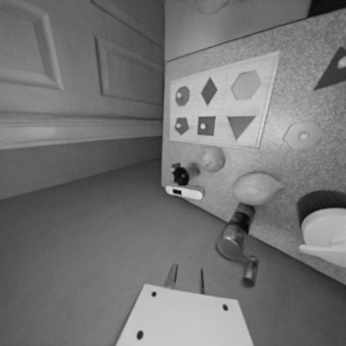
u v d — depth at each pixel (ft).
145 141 2.836
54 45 1.443
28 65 1.344
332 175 0.639
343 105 0.549
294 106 0.675
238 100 0.837
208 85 0.966
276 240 0.935
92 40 1.711
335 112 0.573
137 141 2.668
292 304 0.674
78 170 1.945
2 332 0.491
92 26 1.651
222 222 1.320
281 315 0.629
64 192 1.607
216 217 1.390
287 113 0.706
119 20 1.876
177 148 1.408
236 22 0.937
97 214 1.295
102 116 2.197
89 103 1.972
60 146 1.663
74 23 1.504
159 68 2.781
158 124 2.914
